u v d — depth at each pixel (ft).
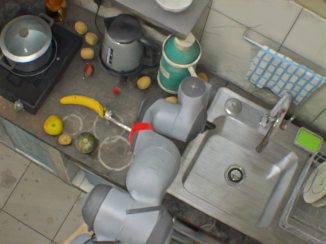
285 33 5.044
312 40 4.905
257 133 6.348
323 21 4.571
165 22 4.974
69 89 6.323
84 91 6.329
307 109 6.080
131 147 4.403
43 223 8.316
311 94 5.751
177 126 4.801
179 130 4.807
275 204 6.197
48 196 8.476
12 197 8.415
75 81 6.364
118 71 6.344
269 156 6.685
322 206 6.003
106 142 6.134
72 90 6.321
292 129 6.364
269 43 5.340
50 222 8.332
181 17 5.007
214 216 5.921
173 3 5.017
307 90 5.410
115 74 6.356
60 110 6.223
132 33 5.825
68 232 8.302
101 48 6.473
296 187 6.048
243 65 5.991
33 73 6.126
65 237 8.269
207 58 6.277
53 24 6.371
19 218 8.307
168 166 4.015
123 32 5.815
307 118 6.263
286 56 5.379
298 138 6.251
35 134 6.097
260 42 5.411
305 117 6.268
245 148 6.823
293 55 5.295
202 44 6.055
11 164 8.604
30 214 8.347
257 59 5.414
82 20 6.660
